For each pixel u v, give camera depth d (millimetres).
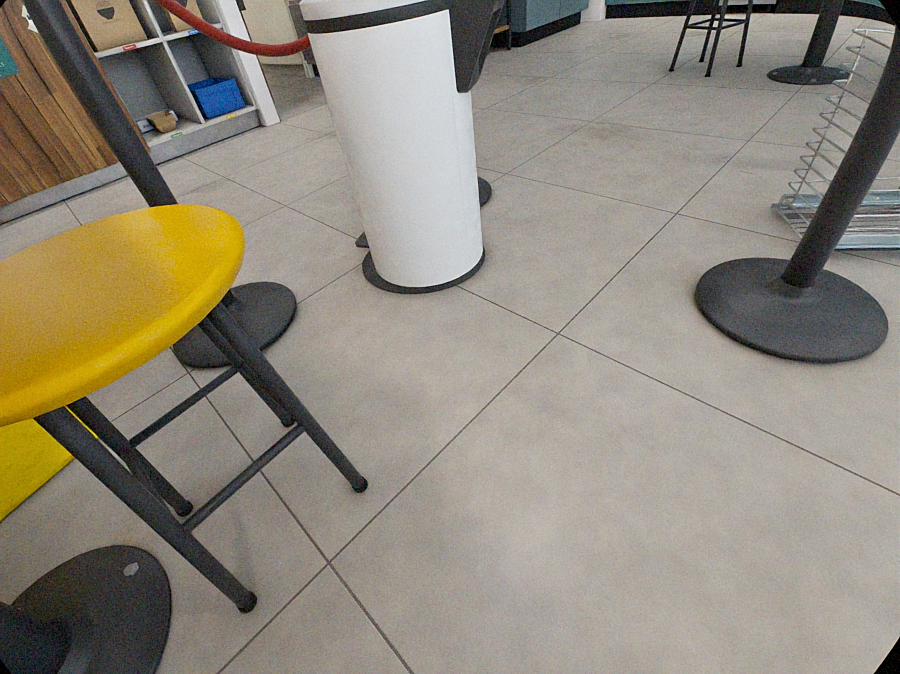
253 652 525
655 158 1408
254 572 597
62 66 641
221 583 510
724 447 635
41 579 623
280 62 3664
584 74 2324
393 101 738
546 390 763
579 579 534
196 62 2558
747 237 1013
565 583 533
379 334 943
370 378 847
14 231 1795
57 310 346
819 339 723
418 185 847
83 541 670
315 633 531
